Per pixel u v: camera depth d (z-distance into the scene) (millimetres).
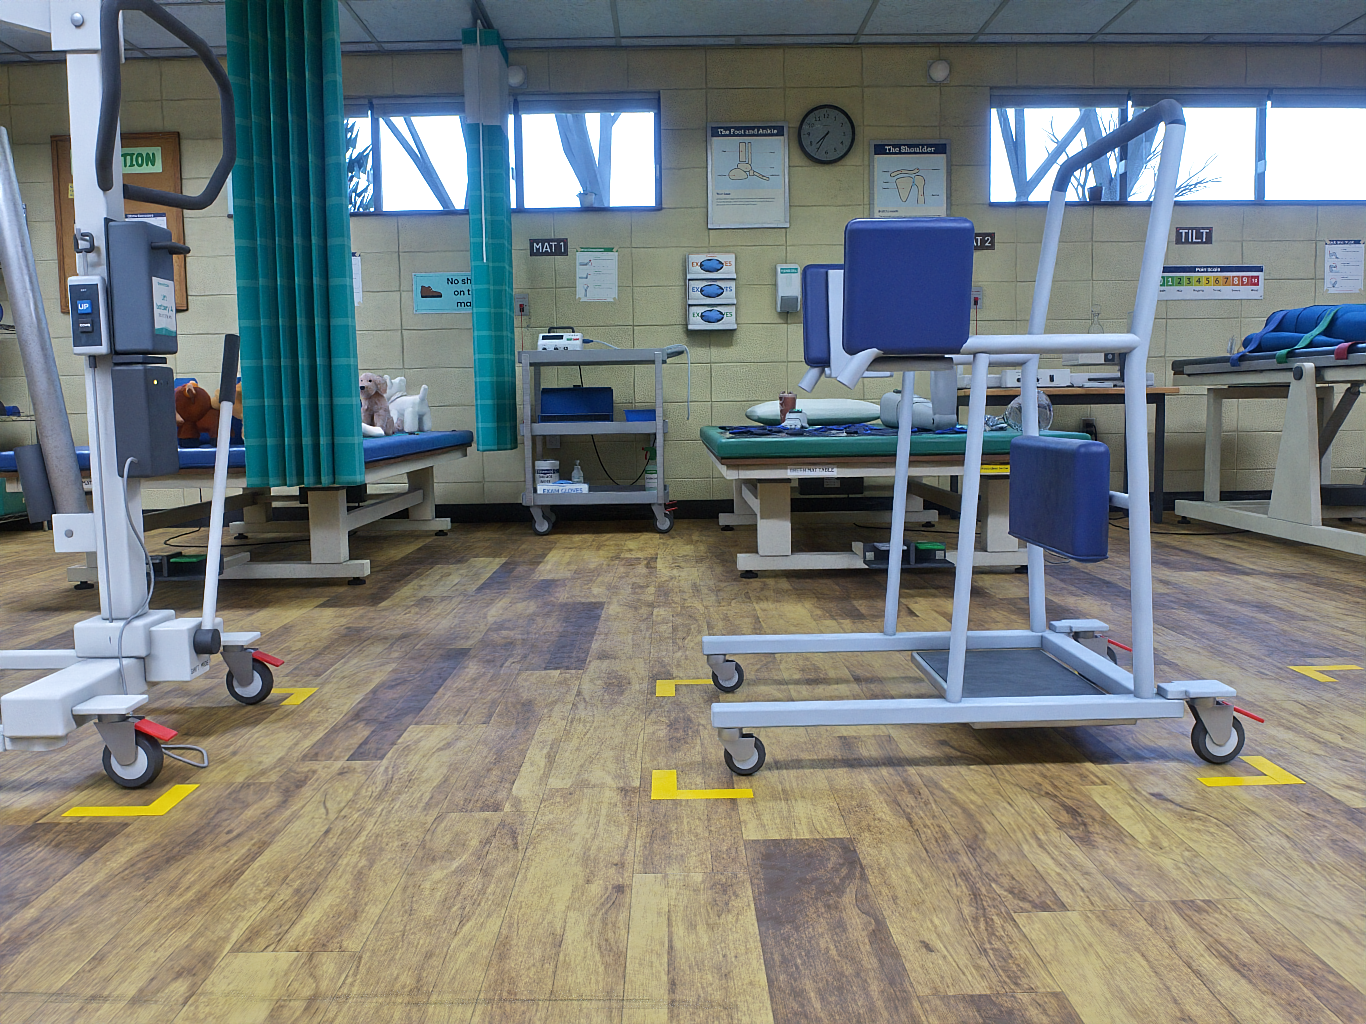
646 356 5215
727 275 5770
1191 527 5221
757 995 1155
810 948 1253
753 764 1839
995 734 2046
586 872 1471
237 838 1601
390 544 5082
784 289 5780
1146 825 1593
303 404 3084
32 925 1328
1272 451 5988
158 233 1979
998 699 1845
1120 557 4281
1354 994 1123
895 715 1820
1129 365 1779
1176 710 1823
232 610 3453
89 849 1563
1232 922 1289
